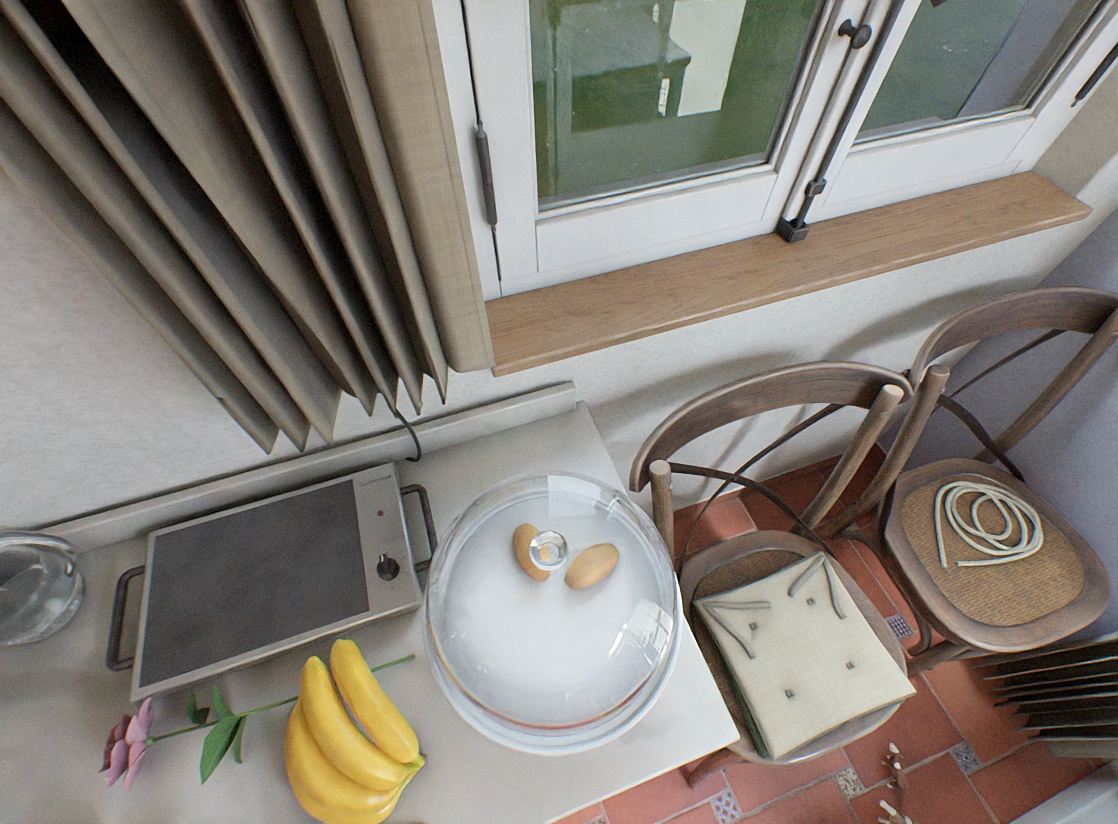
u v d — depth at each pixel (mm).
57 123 269
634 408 966
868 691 898
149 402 576
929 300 1014
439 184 388
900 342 1130
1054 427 1175
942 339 924
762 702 892
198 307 372
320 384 512
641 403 960
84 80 259
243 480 701
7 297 437
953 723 1314
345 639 640
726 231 808
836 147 701
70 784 558
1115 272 994
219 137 312
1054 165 912
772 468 1565
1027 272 1061
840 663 928
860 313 963
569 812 542
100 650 635
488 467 778
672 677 614
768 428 1283
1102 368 1057
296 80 290
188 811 544
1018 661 1284
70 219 304
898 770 1213
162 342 521
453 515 734
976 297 1075
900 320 1043
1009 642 1000
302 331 455
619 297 754
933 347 909
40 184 287
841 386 890
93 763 568
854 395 901
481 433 799
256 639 607
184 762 568
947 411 1424
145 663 593
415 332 500
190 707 562
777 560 1097
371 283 396
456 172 385
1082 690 1124
